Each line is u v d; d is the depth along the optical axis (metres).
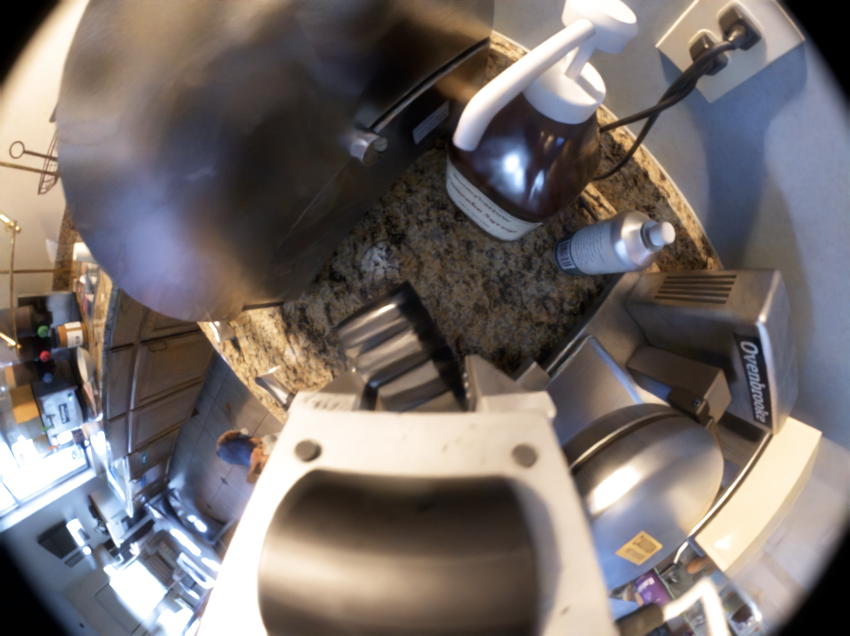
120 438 0.671
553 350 0.324
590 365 0.284
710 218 0.168
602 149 0.223
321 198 0.188
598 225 0.202
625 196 0.253
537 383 0.283
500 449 0.051
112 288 0.411
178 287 0.113
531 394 0.080
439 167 0.312
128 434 0.750
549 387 0.291
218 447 1.200
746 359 0.107
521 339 0.327
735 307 0.108
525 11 0.135
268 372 0.357
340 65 0.098
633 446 0.135
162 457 1.304
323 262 0.282
